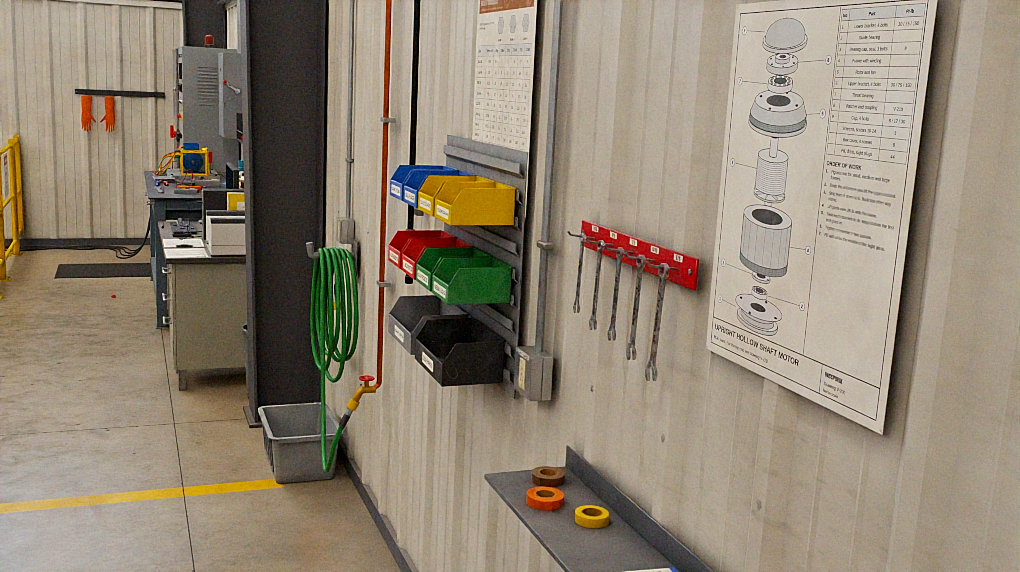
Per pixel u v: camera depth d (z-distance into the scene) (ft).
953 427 3.961
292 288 16.867
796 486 4.933
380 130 12.855
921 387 4.051
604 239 6.671
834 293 4.530
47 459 14.876
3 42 30.413
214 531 12.840
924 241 4.103
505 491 6.871
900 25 4.108
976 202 3.808
